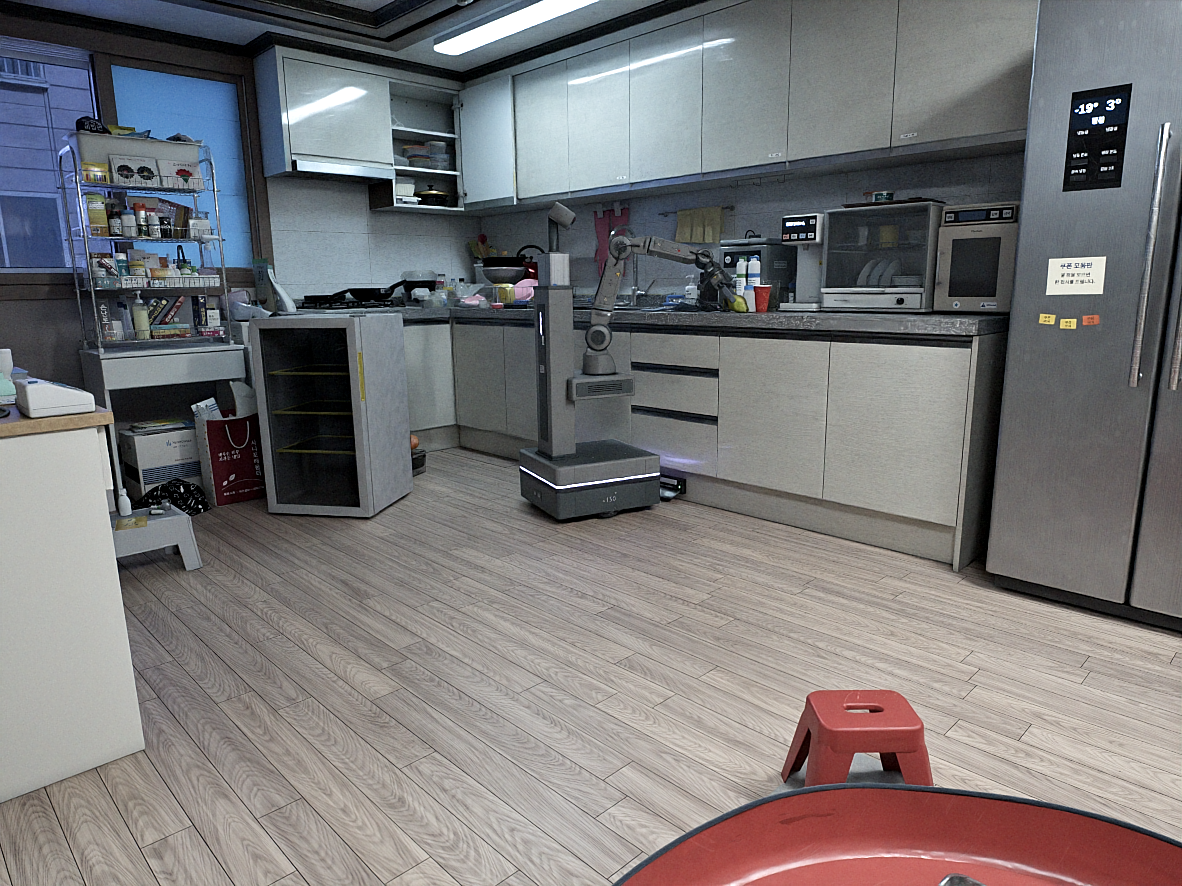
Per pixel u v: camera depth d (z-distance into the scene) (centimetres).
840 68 297.2
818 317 279.6
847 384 277.7
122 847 135.5
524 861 131.4
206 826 140.8
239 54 402.5
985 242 264.3
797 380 292.1
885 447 270.9
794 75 311.4
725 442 321.1
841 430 282.2
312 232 443.6
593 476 315.6
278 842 136.5
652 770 155.8
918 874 126.7
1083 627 216.4
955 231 270.9
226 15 355.0
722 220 379.4
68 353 368.9
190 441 359.8
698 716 175.1
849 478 282.8
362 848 134.9
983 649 204.6
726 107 336.5
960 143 271.8
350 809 145.1
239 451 352.7
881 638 211.9
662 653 205.3
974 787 148.8
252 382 373.8
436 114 486.4
